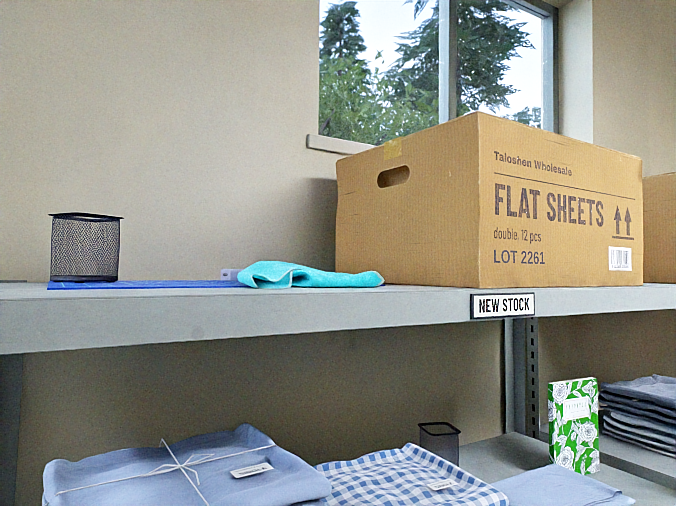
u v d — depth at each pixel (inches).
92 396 31.30
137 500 20.51
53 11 30.98
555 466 38.75
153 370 33.35
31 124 30.08
